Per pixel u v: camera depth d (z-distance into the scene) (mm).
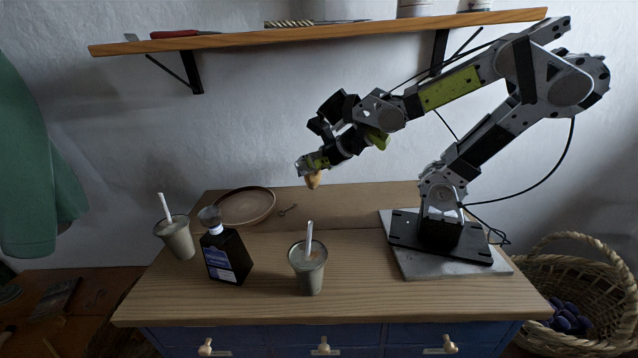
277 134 735
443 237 511
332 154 532
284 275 515
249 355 570
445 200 466
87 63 638
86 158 793
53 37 607
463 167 423
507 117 366
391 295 458
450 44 599
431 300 444
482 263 485
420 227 529
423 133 725
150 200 883
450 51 607
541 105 343
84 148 774
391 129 437
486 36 588
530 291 446
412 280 479
